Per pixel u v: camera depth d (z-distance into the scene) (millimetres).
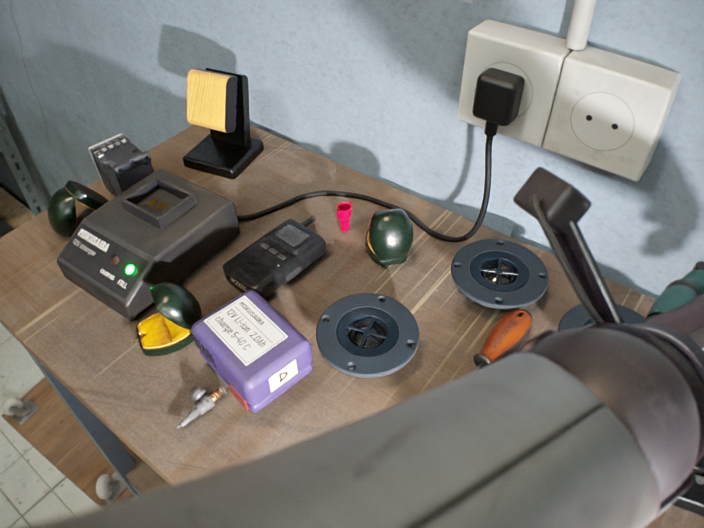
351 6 593
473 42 488
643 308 544
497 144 580
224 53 770
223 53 772
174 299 494
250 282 548
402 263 598
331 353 486
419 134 637
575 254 266
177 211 575
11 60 1272
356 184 699
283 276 560
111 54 963
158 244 552
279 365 441
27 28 1118
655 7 412
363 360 480
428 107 607
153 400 486
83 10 937
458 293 565
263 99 776
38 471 1285
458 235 627
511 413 139
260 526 86
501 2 489
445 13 530
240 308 481
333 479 101
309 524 89
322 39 645
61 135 1335
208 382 498
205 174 722
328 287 576
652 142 441
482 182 621
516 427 134
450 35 540
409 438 119
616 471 143
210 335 461
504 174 596
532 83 476
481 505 109
